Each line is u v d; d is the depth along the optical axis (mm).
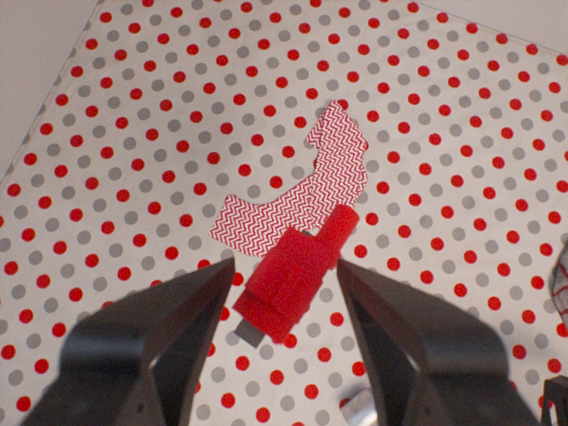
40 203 446
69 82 473
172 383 94
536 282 439
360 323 112
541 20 454
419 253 443
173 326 80
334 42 489
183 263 436
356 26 493
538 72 486
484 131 471
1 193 447
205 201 449
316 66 483
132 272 434
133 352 65
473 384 65
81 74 475
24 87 431
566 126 474
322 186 446
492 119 474
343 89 478
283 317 126
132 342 66
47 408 59
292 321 126
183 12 493
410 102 476
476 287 437
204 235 442
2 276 430
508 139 469
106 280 432
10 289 428
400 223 449
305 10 496
